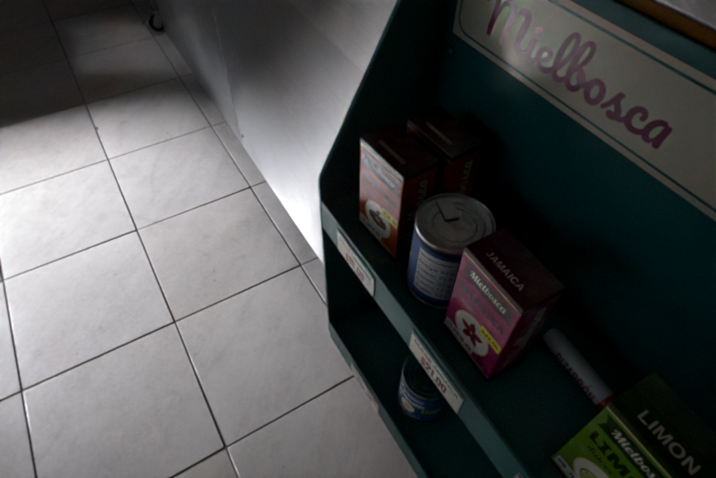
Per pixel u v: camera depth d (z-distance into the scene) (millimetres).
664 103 312
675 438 280
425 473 622
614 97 341
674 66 298
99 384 1042
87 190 1405
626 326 417
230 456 957
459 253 401
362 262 505
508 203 489
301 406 1020
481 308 382
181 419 999
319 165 960
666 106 312
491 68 435
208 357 1085
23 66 1802
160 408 1012
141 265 1241
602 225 396
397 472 941
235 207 1372
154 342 1106
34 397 1023
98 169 1461
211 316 1151
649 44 306
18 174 1442
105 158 1492
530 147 432
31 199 1379
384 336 751
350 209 550
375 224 504
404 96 506
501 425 401
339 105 765
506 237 373
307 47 784
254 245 1288
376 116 504
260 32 953
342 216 543
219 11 1147
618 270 400
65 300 1173
